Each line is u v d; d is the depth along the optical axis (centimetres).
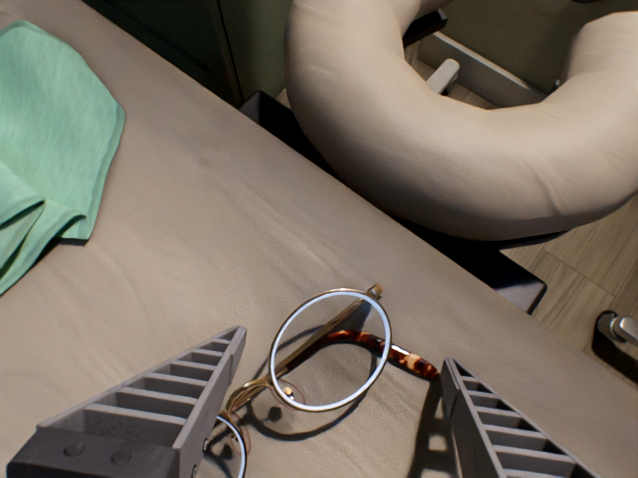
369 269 22.8
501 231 27.6
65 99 25.3
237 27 82.5
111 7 100.5
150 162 24.9
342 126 28.0
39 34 26.0
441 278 23.0
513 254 94.6
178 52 95.9
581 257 94.2
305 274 22.7
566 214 27.1
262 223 23.6
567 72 31.9
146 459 12.1
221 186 24.4
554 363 21.5
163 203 24.1
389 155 26.8
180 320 22.0
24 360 21.4
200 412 14.4
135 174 24.7
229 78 89.7
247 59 90.4
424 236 32.1
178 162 24.9
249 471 19.8
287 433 20.3
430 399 20.7
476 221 27.1
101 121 25.5
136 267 22.9
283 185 24.5
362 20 29.6
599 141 26.4
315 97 28.9
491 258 32.1
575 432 20.1
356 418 20.4
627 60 28.9
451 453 19.9
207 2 73.5
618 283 92.3
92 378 21.1
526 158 26.0
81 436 12.5
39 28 26.2
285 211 23.9
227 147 25.3
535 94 97.3
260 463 19.9
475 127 26.7
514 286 31.4
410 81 28.4
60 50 26.1
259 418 20.5
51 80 25.3
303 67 29.6
